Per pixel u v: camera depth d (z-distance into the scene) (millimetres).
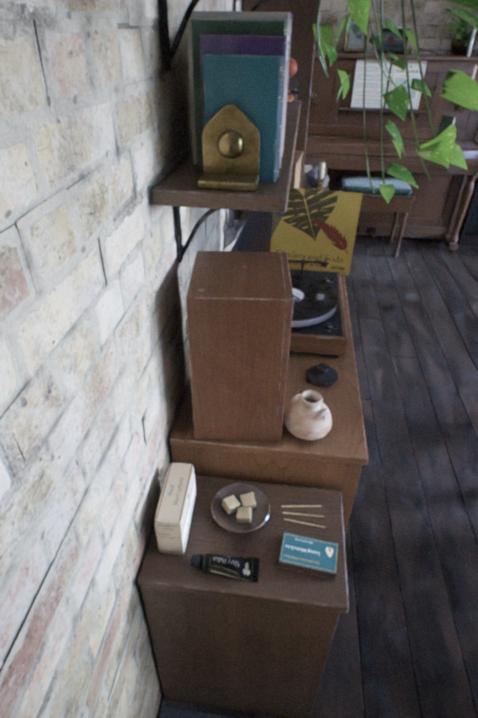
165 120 867
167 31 789
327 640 956
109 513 738
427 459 1989
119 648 856
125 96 659
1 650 465
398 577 1563
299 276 1529
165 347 998
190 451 1096
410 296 3187
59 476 560
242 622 956
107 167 623
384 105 3461
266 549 959
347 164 3490
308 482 1109
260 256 1008
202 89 788
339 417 1138
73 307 553
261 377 960
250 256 1007
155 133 809
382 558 1617
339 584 901
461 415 2218
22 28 414
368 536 1686
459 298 3174
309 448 1054
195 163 928
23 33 415
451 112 3435
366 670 1336
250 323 884
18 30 408
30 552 503
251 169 816
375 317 2951
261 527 1000
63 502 572
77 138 527
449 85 533
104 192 608
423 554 1631
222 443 1062
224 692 1187
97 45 556
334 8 3446
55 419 533
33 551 509
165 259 930
